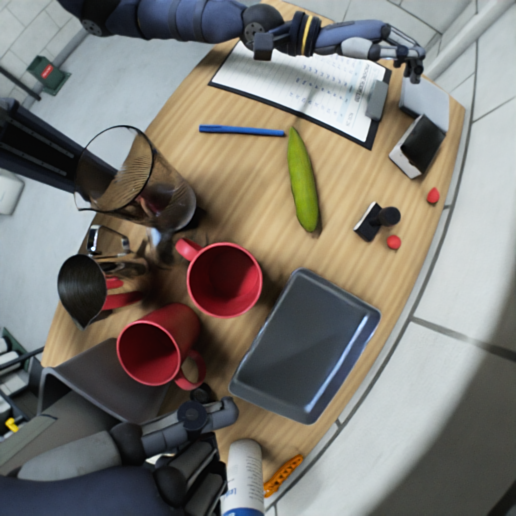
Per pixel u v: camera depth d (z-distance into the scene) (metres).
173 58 1.222
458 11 0.432
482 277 0.193
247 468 0.229
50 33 0.945
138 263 0.261
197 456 0.077
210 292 0.270
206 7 0.201
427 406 0.178
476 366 0.152
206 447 0.087
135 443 0.065
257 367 0.294
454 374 0.171
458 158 0.314
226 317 0.202
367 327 0.287
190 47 1.228
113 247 0.298
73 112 1.192
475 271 0.207
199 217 0.303
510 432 0.087
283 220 0.305
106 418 0.172
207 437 0.094
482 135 0.262
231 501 0.178
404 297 0.305
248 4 0.873
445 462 0.120
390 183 0.312
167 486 0.052
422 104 0.301
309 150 0.310
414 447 0.159
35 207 1.161
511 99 0.203
